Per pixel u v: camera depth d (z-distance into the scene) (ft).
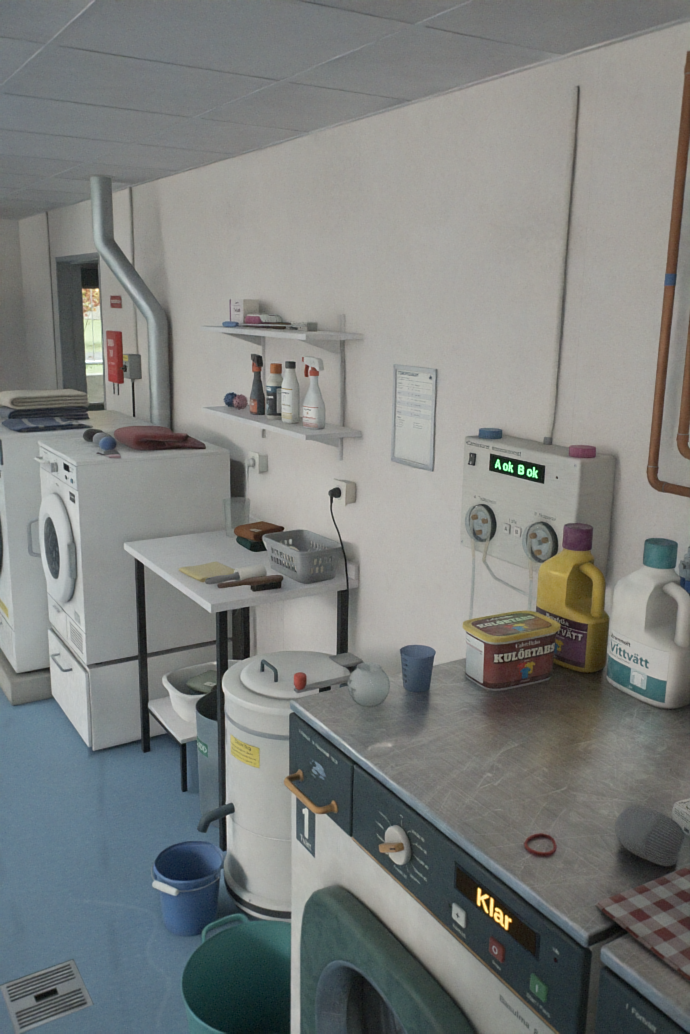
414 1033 4.128
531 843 3.864
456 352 8.452
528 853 3.794
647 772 4.467
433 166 8.459
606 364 6.928
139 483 11.860
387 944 4.413
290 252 10.950
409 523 9.396
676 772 4.472
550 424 7.411
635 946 3.259
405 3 5.771
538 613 5.691
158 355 14.403
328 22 6.185
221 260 12.650
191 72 7.603
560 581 5.656
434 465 8.924
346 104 8.733
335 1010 4.998
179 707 11.742
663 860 3.669
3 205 19.040
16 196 17.276
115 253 14.262
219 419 13.283
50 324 20.950
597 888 3.576
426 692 5.339
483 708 5.140
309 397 9.994
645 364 6.616
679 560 6.539
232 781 8.934
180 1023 7.788
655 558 5.139
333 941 4.726
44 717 13.382
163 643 12.500
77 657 12.458
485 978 3.896
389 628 9.934
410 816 4.222
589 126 6.835
